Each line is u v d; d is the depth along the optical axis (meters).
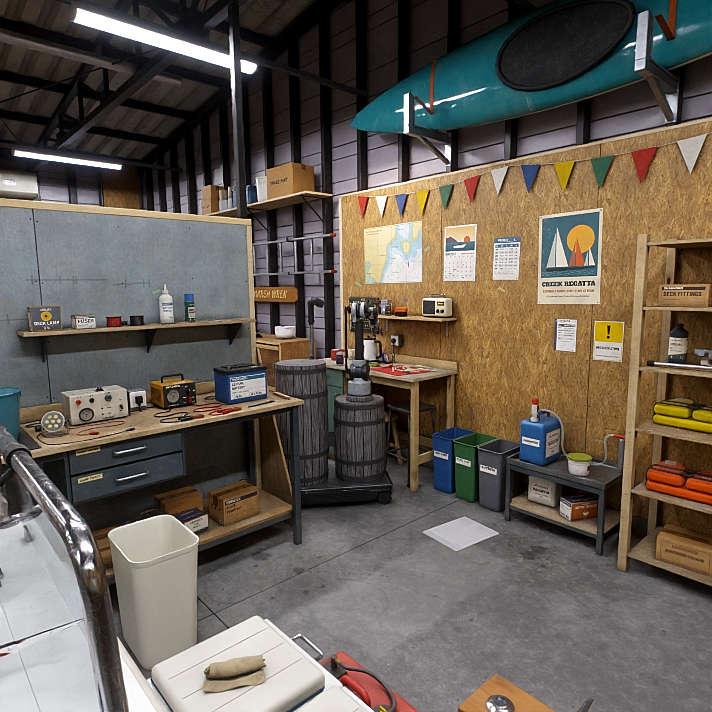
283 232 5.880
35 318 2.494
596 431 3.339
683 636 2.297
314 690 1.242
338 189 5.108
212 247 3.216
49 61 5.476
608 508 3.311
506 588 2.674
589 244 3.249
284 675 1.256
